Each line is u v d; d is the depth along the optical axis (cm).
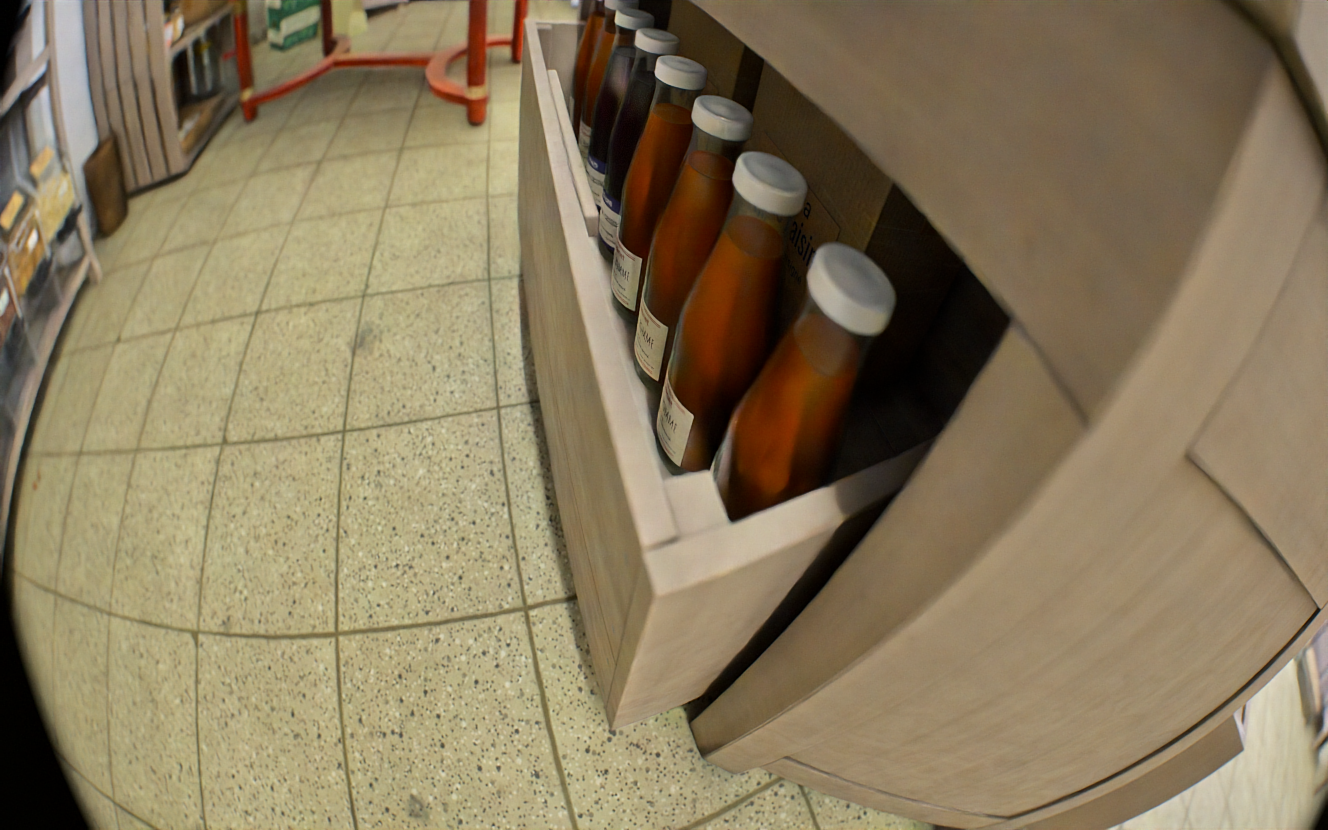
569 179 38.9
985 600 16.7
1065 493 12.7
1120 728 18.4
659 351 46.1
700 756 49.2
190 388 51.0
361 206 98.4
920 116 17.1
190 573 34.2
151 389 44.9
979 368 52.5
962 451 16.6
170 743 16.6
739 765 44.2
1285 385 6.2
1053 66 11.3
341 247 87.6
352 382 68.3
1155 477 10.6
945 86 15.7
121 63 42.7
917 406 59.2
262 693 32.3
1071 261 11.8
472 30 117.8
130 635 19.6
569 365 35.8
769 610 30.4
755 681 34.2
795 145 51.3
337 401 64.9
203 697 25.4
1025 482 13.8
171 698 20.9
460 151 124.9
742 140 36.2
